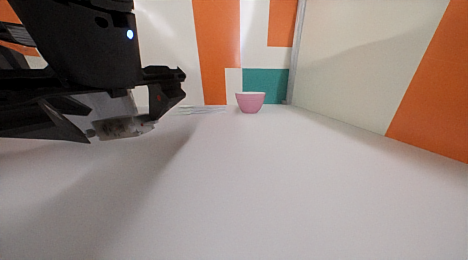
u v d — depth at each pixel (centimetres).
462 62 19.5
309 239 9.9
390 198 13.4
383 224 10.9
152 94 17.4
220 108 60.4
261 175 16.8
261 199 13.3
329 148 24.0
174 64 65.3
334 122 40.5
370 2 31.9
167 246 9.4
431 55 22.5
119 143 25.9
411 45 24.9
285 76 73.6
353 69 37.0
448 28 20.6
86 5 6.9
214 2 57.5
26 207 12.4
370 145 25.2
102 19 7.8
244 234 10.2
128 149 23.5
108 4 7.3
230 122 40.4
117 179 16.1
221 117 46.6
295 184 15.3
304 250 9.2
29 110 8.2
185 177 16.4
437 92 21.9
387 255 8.9
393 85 27.9
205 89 71.7
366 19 32.9
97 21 7.7
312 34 54.9
